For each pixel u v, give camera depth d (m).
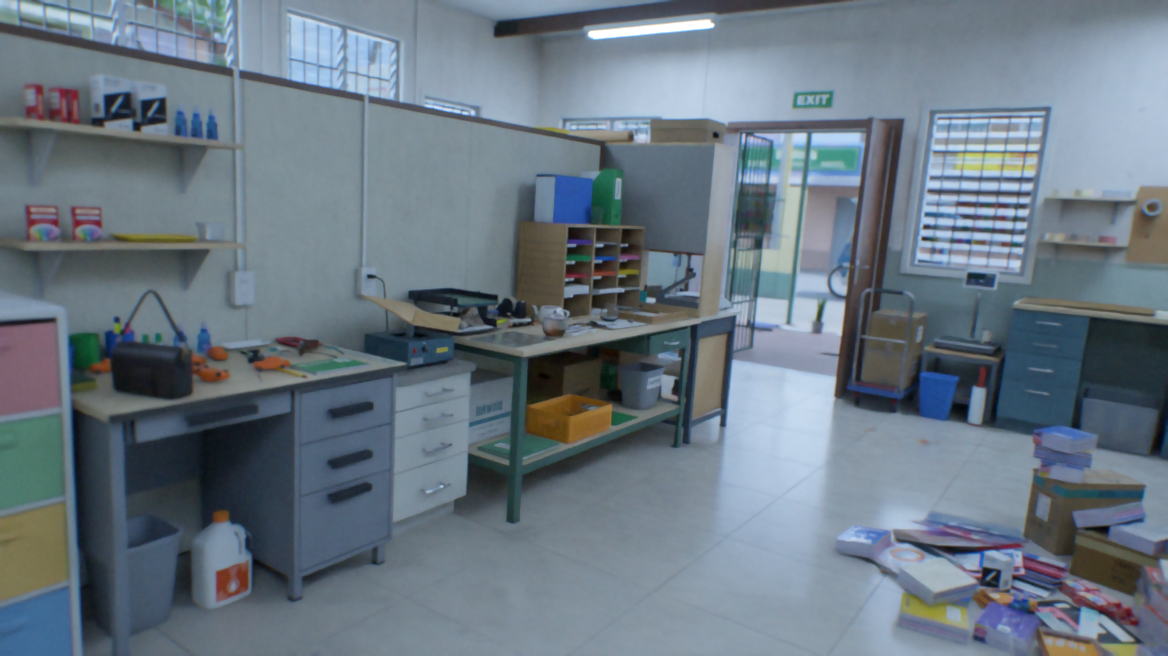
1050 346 4.877
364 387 2.519
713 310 4.377
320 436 2.404
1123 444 4.799
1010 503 3.752
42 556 1.931
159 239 2.332
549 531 3.090
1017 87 5.457
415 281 3.413
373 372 2.502
